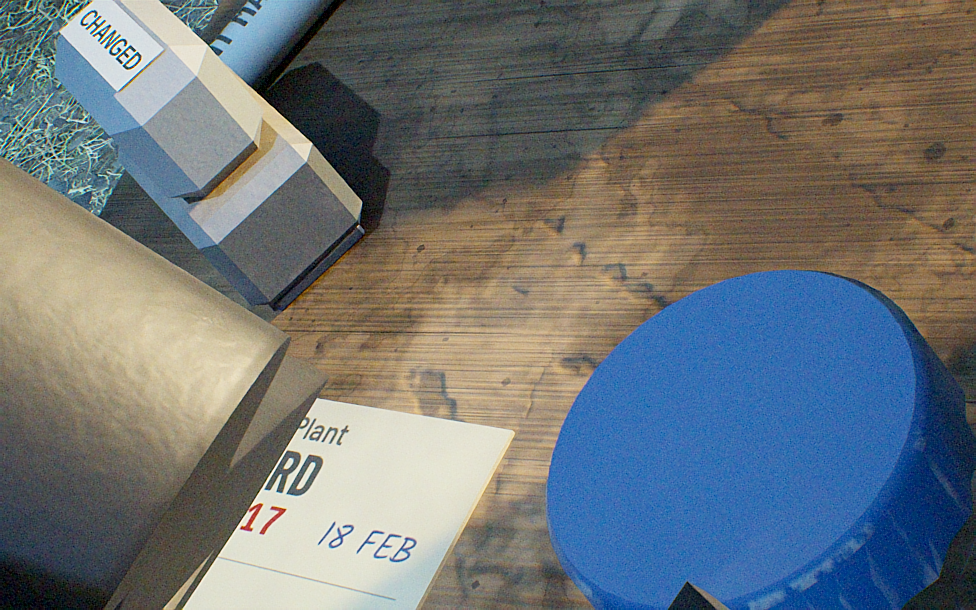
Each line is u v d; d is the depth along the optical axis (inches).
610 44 21.49
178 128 20.22
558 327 19.45
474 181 21.28
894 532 10.56
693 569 10.78
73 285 2.48
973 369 16.82
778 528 10.67
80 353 2.43
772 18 20.49
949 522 10.86
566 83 21.47
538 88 21.65
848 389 10.97
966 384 16.76
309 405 5.11
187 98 20.14
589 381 11.93
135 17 20.72
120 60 20.36
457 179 21.43
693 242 19.22
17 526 2.35
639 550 11.03
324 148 22.87
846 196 18.61
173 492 2.40
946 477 10.76
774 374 11.28
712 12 20.98
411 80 22.81
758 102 19.89
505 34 22.46
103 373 2.43
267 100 23.95
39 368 2.40
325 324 21.13
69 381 2.41
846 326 11.22
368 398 20.17
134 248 2.60
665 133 20.28
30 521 2.35
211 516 3.58
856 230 18.32
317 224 21.12
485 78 22.19
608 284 19.45
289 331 21.34
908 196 18.25
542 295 19.80
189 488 2.55
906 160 18.51
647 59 21.06
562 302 19.61
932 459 10.66
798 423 11.00
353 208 21.29
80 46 20.89
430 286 20.67
